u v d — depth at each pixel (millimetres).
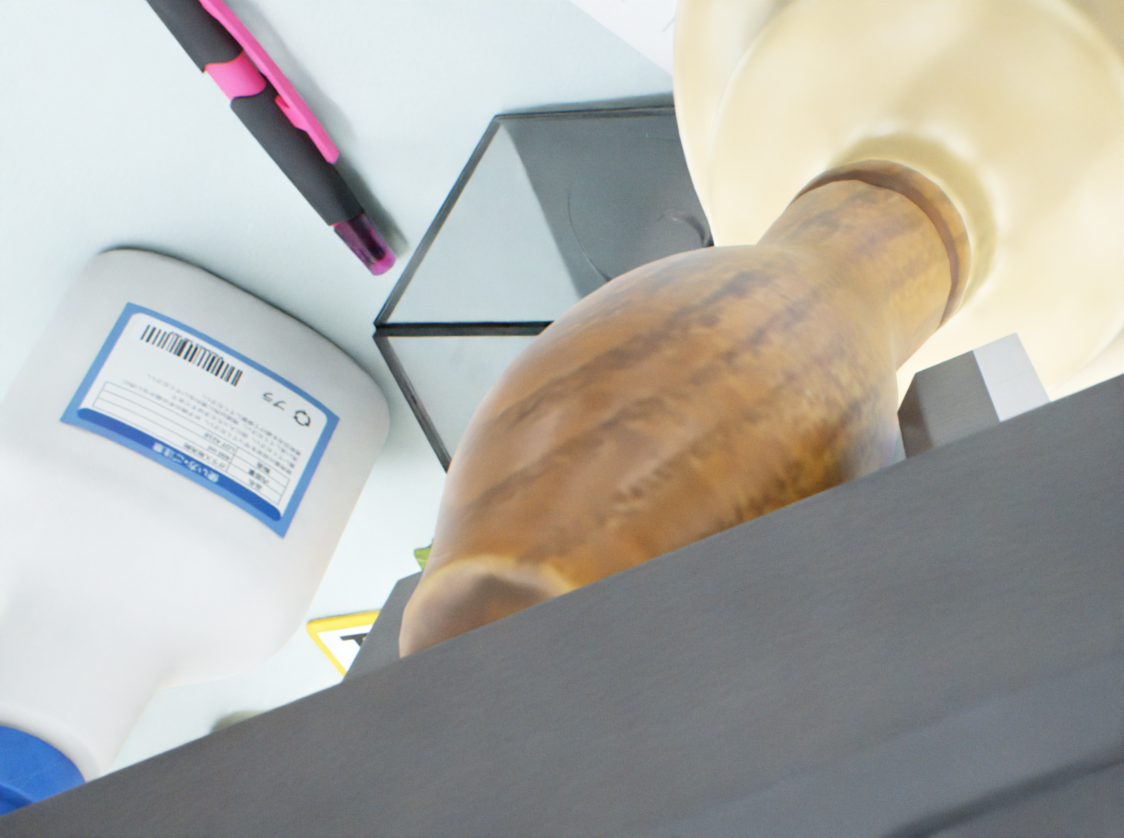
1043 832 66
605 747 76
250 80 559
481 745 81
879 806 69
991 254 206
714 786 71
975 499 82
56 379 589
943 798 68
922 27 206
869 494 86
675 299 145
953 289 195
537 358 141
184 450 590
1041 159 206
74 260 633
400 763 82
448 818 77
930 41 206
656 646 82
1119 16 212
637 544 129
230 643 596
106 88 582
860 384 151
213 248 618
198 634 585
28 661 555
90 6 563
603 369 137
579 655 84
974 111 205
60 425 579
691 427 135
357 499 636
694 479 133
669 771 73
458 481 136
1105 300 214
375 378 645
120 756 826
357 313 626
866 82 207
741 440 136
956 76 205
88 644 562
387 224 598
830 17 209
